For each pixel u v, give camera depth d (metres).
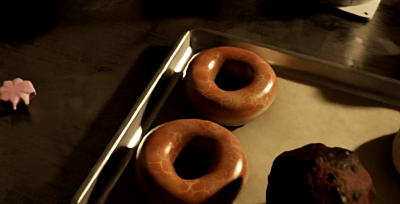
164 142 0.349
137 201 0.349
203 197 0.318
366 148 0.393
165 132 0.355
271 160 0.380
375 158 0.386
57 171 0.370
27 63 0.455
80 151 0.384
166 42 0.485
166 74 0.431
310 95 0.433
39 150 0.383
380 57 0.483
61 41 0.480
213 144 0.352
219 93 0.386
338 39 0.500
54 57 0.462
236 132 0.399
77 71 0.450
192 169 0.371
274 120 0.410
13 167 0.371
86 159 0.379
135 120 0.388
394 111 0.424
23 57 0.460
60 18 0.506
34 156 0.379
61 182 0.363
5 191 0.355
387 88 0.430
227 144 0.349
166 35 0.493
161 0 0.522
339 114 0.418
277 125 0.406
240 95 0.385
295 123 0.409
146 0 0.536
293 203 0.288
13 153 0.380
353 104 0.428
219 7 0.532
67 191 0.357
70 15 0.510
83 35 0.488
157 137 0.351
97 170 0.346
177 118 0.407
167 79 0.434
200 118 0.399
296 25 0.515
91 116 0.411
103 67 0.455
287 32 0.505
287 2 0.544
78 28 0.495
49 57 0.462
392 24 0.523
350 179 0.290
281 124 0.407
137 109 0.390
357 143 0.396
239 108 0.381
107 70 0.452
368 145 0.395
